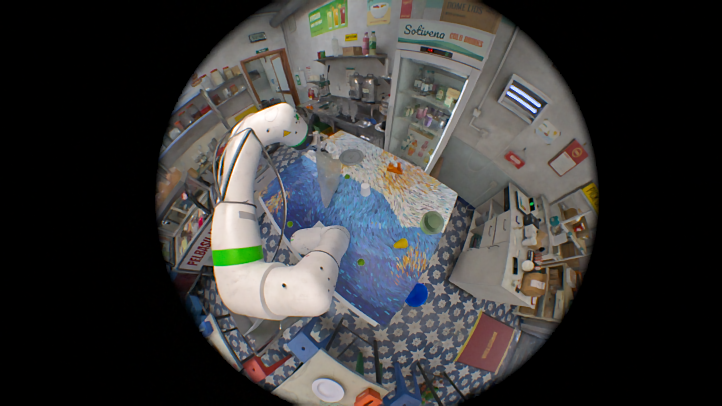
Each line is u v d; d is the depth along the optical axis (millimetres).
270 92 3119
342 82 1601
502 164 1066
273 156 2325
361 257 728
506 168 1052
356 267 695
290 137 286
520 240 717
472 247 1372
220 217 143
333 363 401
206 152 1232
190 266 587
